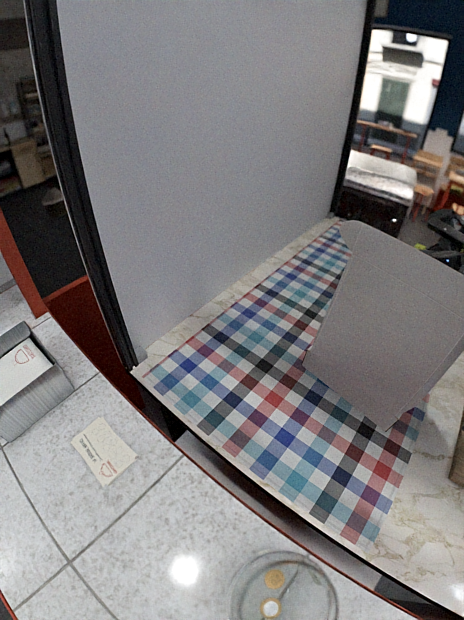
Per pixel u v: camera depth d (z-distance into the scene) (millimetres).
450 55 2381
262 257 973
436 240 2924
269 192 806
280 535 272
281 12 457
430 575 318
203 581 235
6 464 309
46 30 210
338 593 219
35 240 2703
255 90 545
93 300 790
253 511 298
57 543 249
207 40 390
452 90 2650
